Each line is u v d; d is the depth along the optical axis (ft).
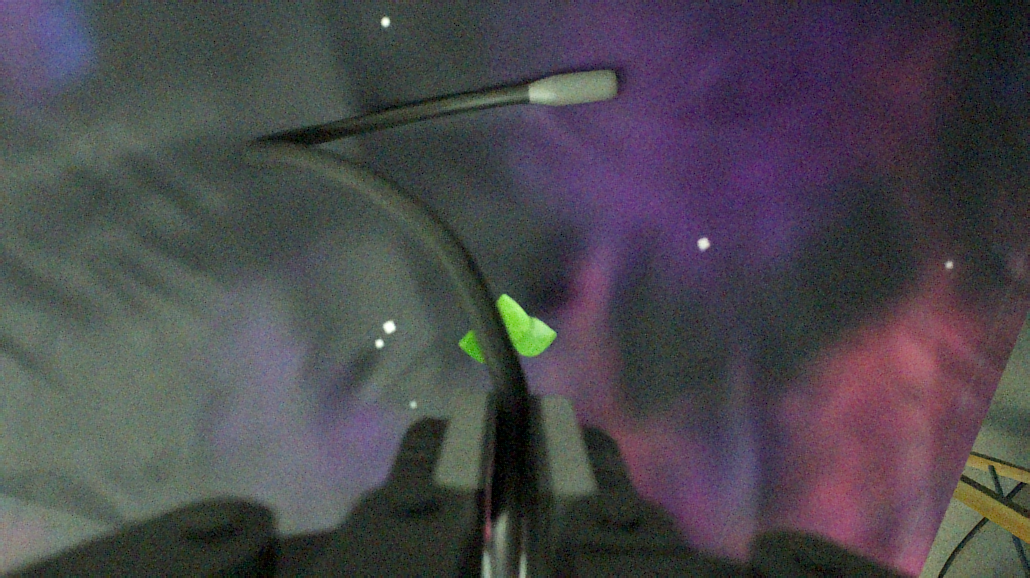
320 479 0.723
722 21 0.671
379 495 0.220
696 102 0.681
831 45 0.675
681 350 0.711
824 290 0.705
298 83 0.673
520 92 0.653
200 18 0.665
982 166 0.692
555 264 0.699
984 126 0.687
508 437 0.328
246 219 0.689
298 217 0.689
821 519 0.736
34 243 0.689
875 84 0.681
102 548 0.179
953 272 0.705
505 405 0.328
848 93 0.681
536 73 0.675
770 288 0.704
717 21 0.671
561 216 0.693
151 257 0.692
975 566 3.812
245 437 0.717
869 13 0.672
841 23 0.673
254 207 0.688
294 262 0.695
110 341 0.702
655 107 0.681
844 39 0.675
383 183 0.363
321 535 0.222
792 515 0.735
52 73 0.669
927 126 0.686
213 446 0.717
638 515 0.210
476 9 0.667
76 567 0.170
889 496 0.734
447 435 0.284
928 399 0.721
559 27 0.670
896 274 0.704
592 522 0.212
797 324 0.709
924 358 0.716
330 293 0.699
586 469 0.260
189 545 0.184
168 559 0.177
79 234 0.689
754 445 0.725
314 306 0.701
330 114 0.677
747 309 0.707
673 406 0.718
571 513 0.217
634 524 0.208
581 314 0.705
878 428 0.724
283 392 0.711
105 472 0.719
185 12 0.664
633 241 0.697
